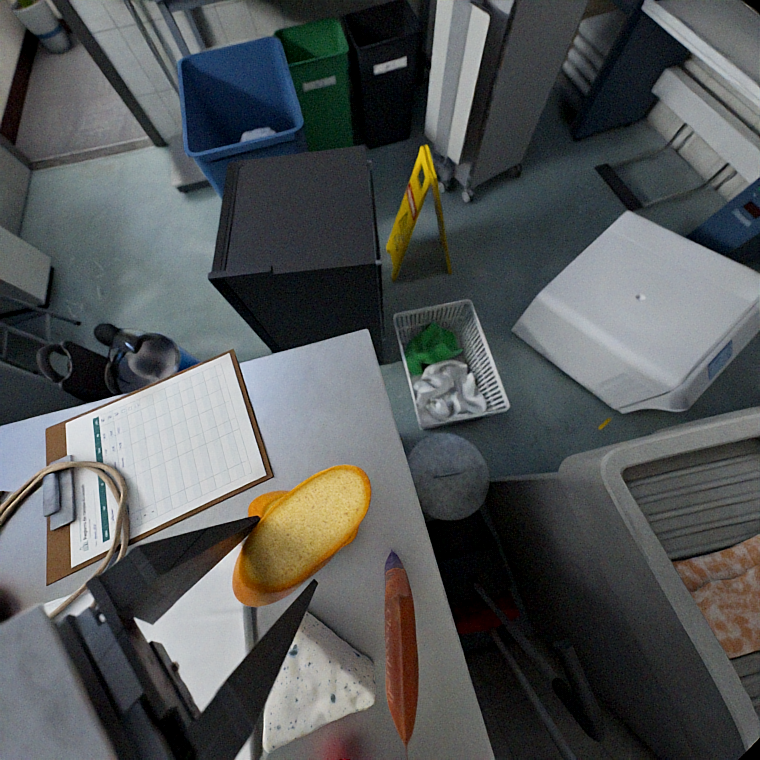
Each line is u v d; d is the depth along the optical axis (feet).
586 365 4.515
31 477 1.513
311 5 6.600
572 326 4.225
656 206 6.074
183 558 0.641
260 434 1.522
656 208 6.057
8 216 7.107
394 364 5.337
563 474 2.218
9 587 1.380
